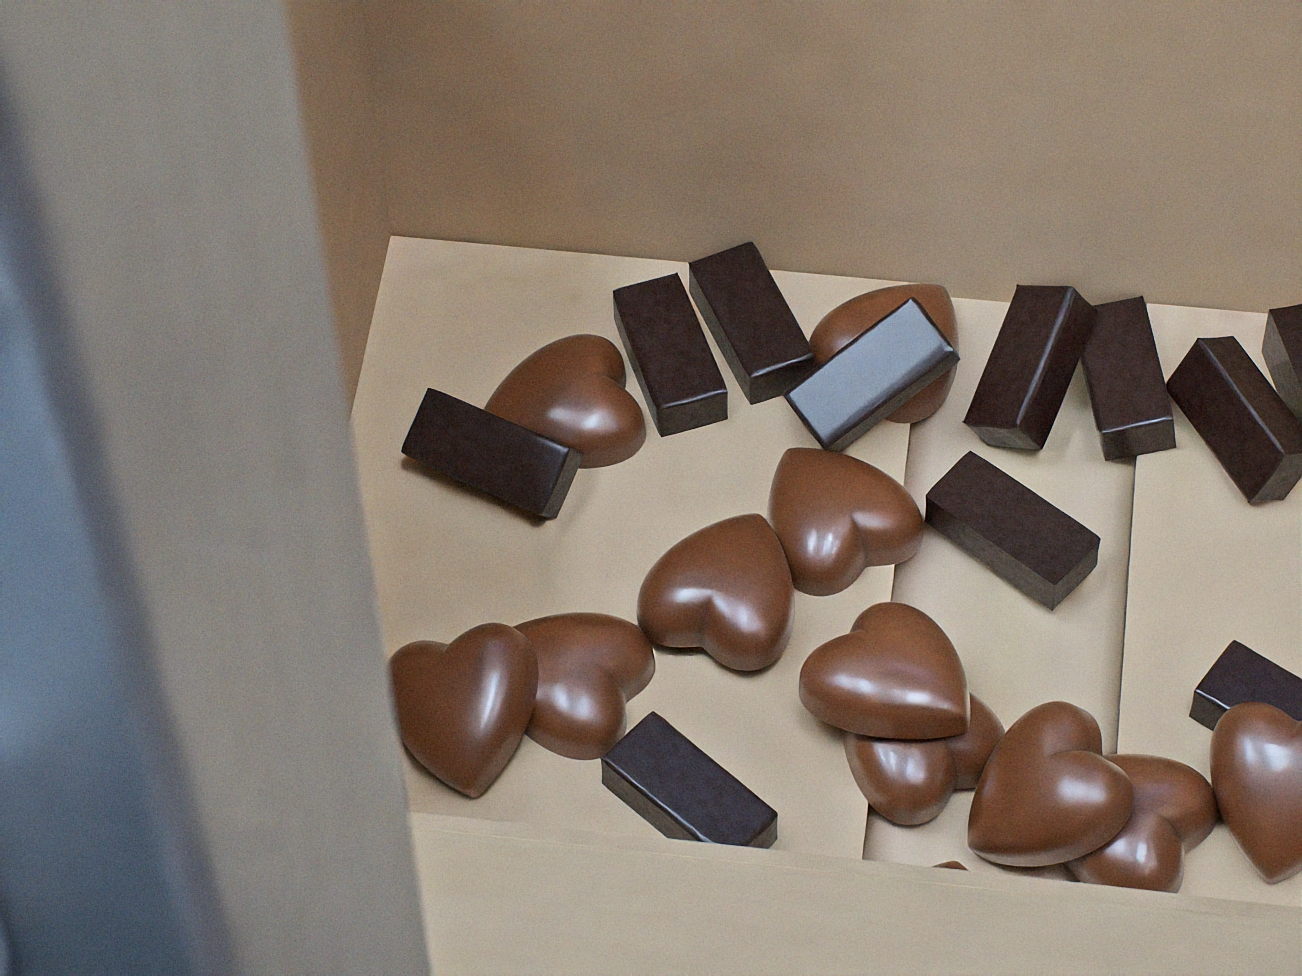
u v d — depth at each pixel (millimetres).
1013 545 761
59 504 135
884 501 765
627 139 786
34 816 158
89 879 162
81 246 127
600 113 780
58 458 133
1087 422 797
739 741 745
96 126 126
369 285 803
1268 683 738
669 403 782
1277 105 750
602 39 760
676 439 790
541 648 745
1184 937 516
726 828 720
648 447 789
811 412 778
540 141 791
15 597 142
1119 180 776
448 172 804
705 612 746
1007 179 781
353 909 191
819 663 733
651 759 730
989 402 784
